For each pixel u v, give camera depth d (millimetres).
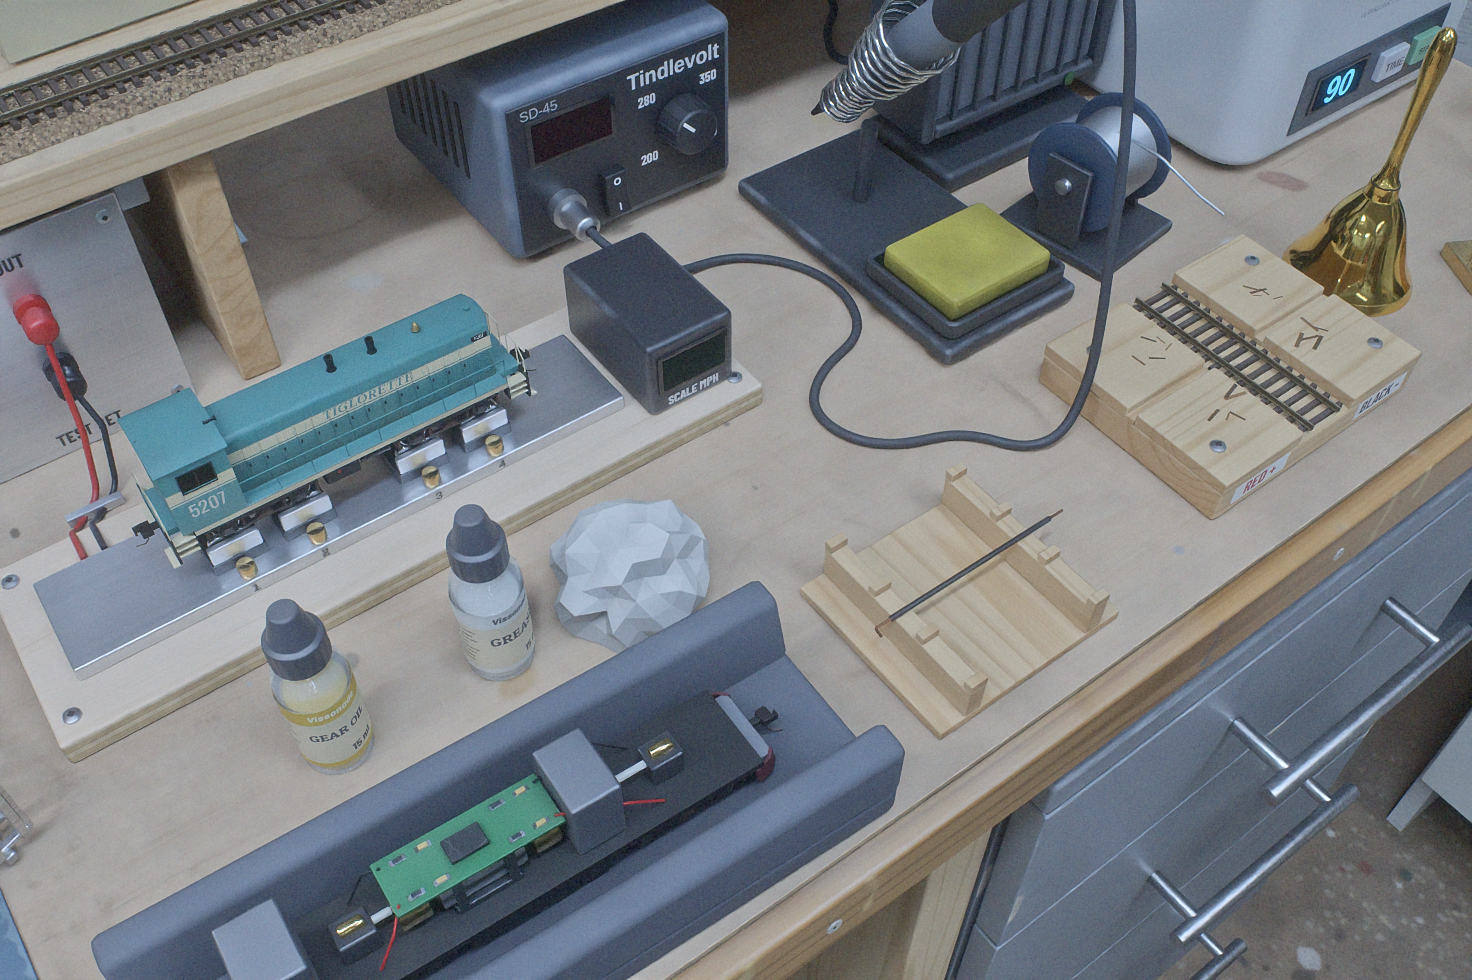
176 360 561
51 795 453
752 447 562
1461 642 710
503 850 386
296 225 658
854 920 456
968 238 608
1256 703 686
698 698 444
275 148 700
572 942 381
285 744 468
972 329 590
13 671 486
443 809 418
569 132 593
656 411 553
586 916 386
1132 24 465
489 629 459
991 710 479
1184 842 812
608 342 555
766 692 465
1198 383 556
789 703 462
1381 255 606
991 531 515
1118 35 694
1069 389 572
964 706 467
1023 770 466
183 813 450
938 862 474
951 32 533
